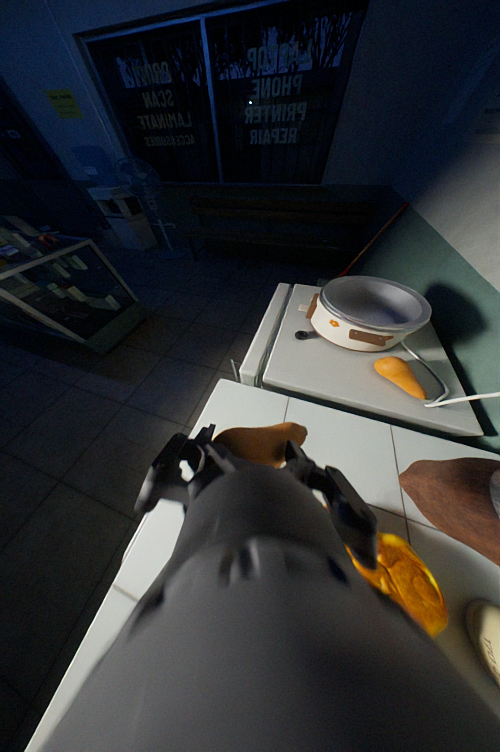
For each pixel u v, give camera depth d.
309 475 0.159
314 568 0.052
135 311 1.489
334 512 0.120
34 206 3.059
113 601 0.250
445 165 0.875
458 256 0.636
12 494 0.851
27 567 0.700
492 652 0.203
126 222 2.338
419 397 0.422
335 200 1.811
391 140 1.401
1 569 0.698
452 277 0.634
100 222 2.498
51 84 1.704
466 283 0.573
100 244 3.050
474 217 0.619
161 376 1.269
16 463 0.935
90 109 1.774
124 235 2.535
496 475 0.231
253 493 0.087
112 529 0.765
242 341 1.477
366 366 0.500
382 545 0.256
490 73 0.757
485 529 0.214
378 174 1.574
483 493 0.226
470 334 0.513
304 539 0.067
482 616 0.224
